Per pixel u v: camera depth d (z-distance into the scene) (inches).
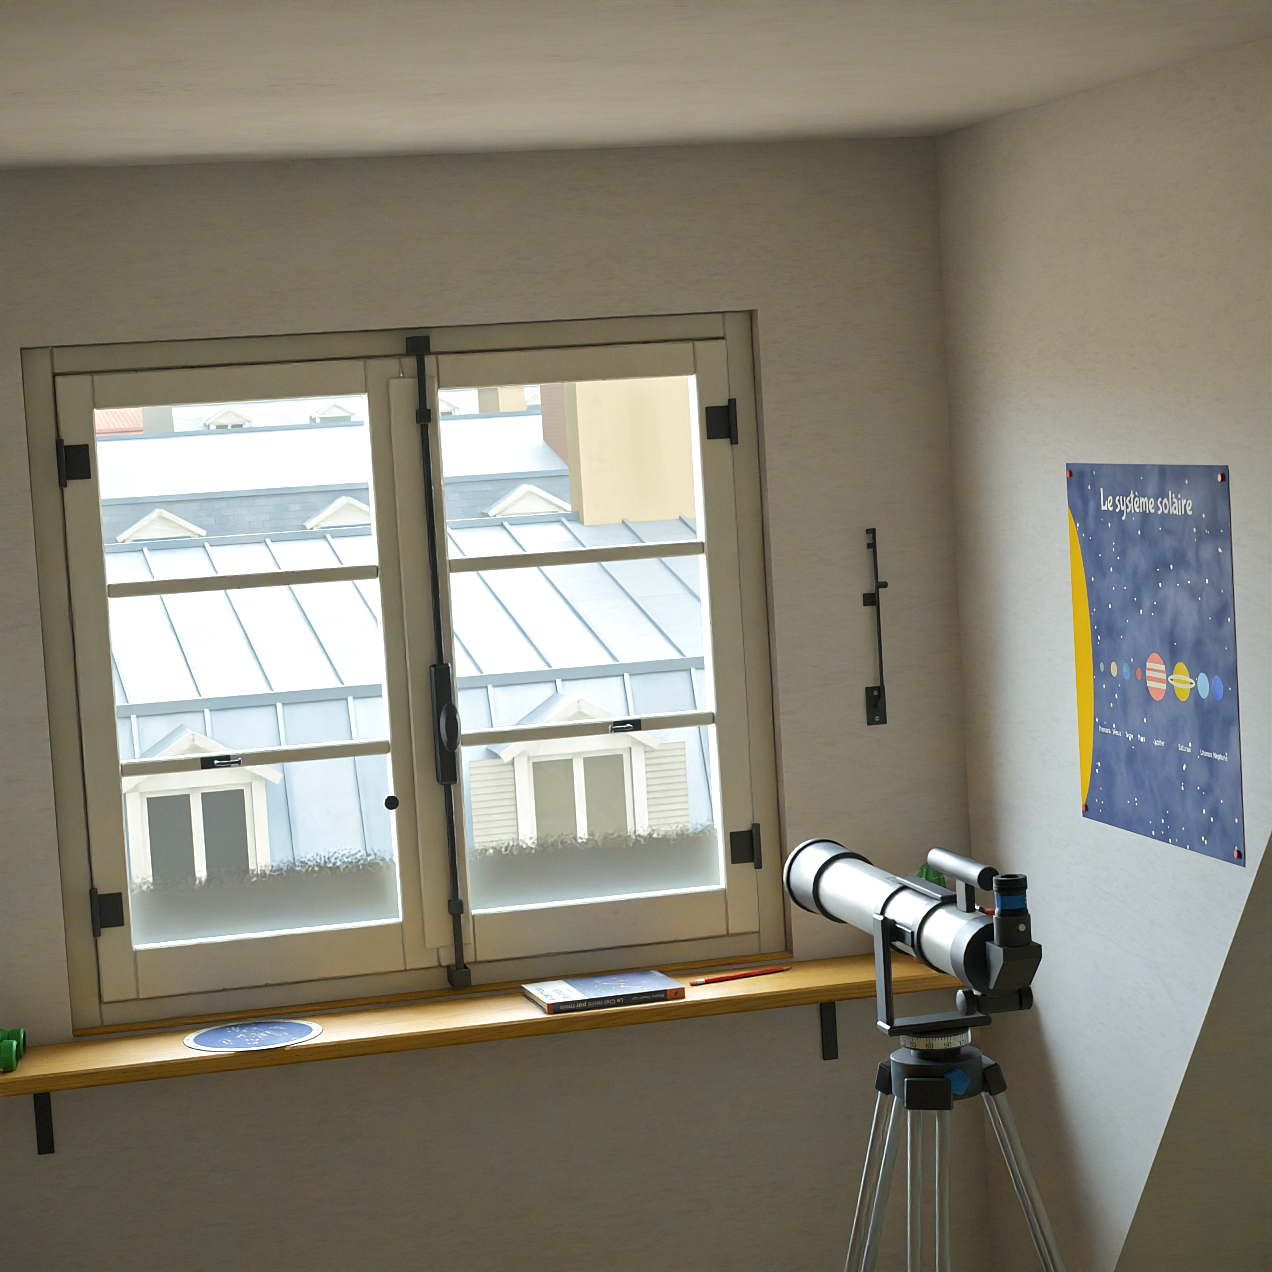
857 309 171.94
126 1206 164.34
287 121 141.86
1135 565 149.07
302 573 165.52
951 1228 177.24
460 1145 169.06
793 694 172.46
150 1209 164.70
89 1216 163.84
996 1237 176.90
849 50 126.09
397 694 167.04
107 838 163.37
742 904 173.16
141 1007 165.09
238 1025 164.20
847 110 153.34
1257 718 136.99
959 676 175.06
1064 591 158.61
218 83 124.37
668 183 168.52
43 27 104.12
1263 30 127.87
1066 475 156.94
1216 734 141.32
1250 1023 146.59
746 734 172.54
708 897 172.59
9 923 161.67
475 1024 161.00
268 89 127.73
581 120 150.16
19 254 159.48
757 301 170.34
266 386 164.00
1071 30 123.61
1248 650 137.35
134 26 105.26
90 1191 163.77
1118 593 151.43
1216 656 140.65
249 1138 165.88
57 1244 163.49
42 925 162.13
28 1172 162.82
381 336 166.11
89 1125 163.51
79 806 163.48
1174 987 148.57
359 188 163.99
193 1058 156.94
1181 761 145.48
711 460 170.91
